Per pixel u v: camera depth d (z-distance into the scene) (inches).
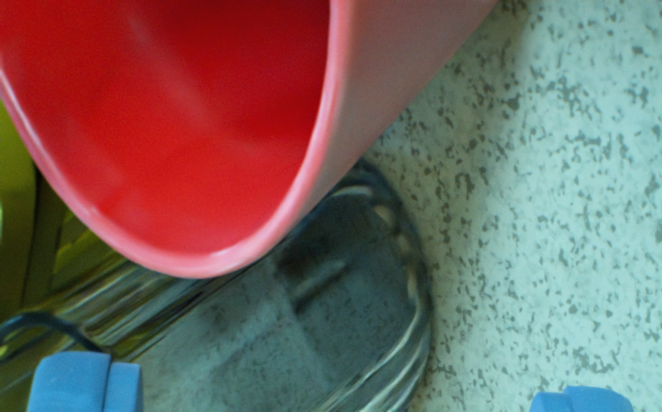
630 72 13.27
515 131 14.19
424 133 14.83
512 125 14.19
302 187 10.65
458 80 14.39
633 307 14.03
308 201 10.78
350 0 9.95
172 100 12.94
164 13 13.23
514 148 14.26
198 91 13.08
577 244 14.18
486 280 14.96
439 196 14.97
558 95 13.78
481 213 14.73
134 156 12.54
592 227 14.02
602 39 13.33
